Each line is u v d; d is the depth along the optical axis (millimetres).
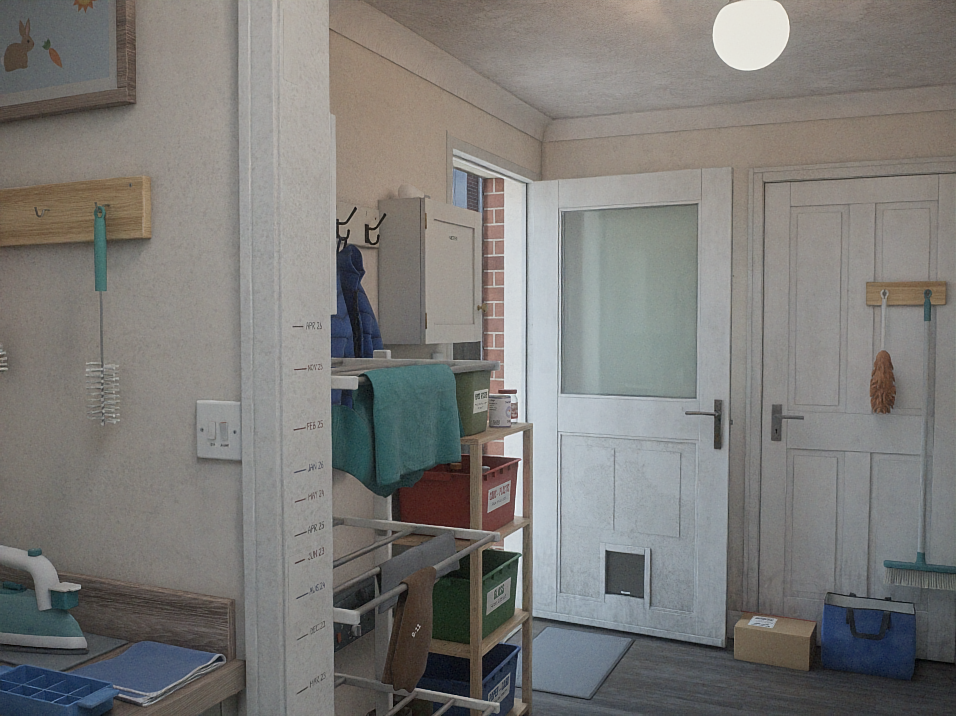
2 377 1506
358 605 2515
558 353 4116
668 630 3920
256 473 1282
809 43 2978
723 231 3739
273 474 1270
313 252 1332
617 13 2698
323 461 1366
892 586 3708
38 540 1487
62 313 1441
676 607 3909
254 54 1253
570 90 3613
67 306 1436
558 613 4158
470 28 2841
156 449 1372
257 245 1264
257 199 1261
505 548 4378
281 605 1282
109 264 1395
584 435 4072
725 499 3780
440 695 2106
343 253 2590
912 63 3197
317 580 1356
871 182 3675
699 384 3817
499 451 4369
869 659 3516
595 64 3242
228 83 1287
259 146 1256
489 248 4345
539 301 4145
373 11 2656
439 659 3237
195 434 1339
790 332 3839
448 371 1771
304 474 1321
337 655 2686
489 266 4349
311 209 1325
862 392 3723
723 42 2382
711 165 3931
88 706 1079
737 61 2396
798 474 3844
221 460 1321
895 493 3690
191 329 1333
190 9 1310
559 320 4107
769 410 3879
